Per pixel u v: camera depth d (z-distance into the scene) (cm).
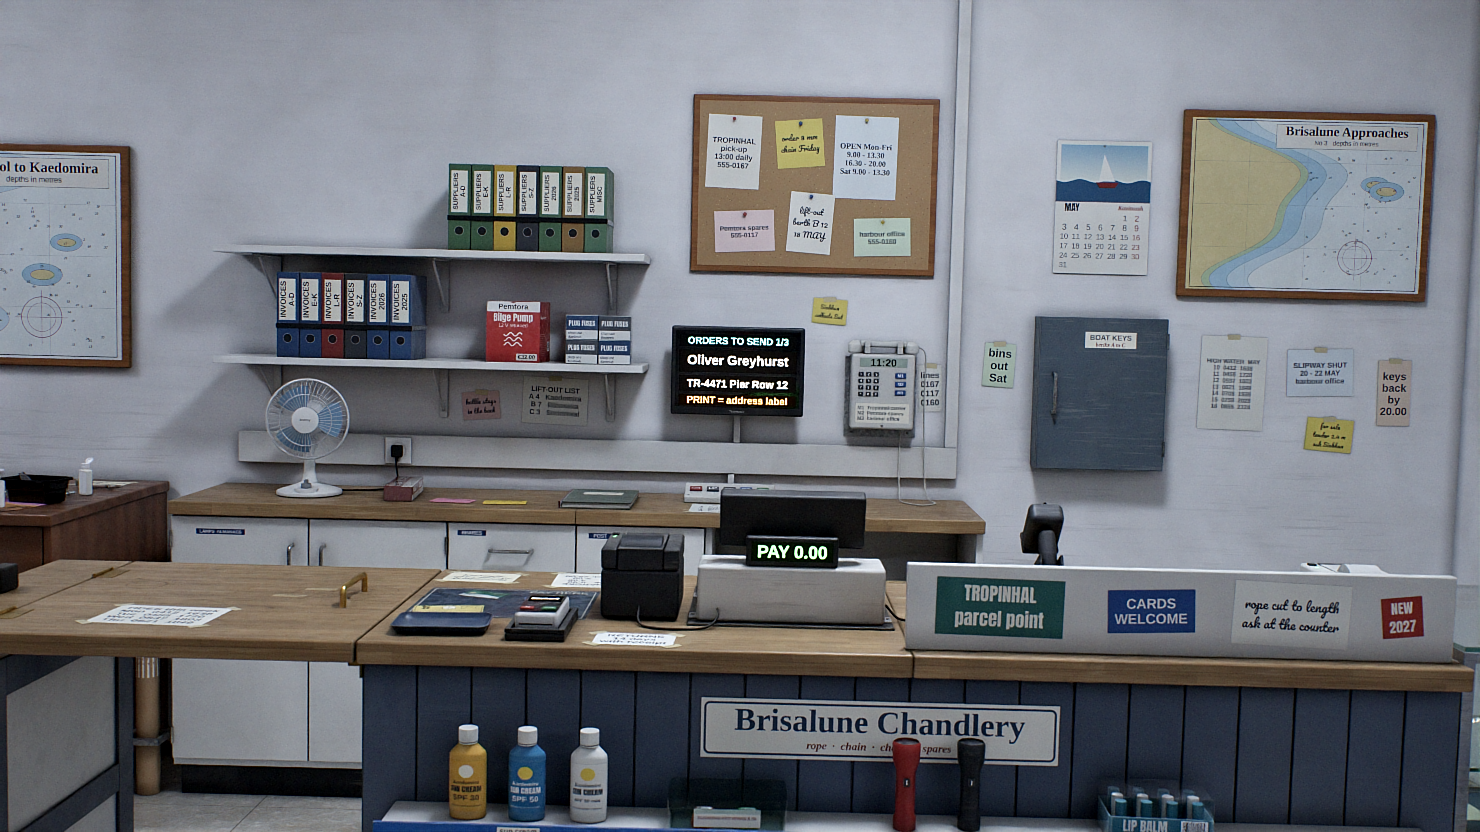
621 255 438.8
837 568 264.7
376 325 442.4
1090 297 463.0
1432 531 467.2
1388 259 458.9
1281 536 467.8
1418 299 459.8
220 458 469.8
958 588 248.0
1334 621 247.7
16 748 266.8
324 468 469.7
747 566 264.8
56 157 461.2
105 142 462.9
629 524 422.5
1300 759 249.7
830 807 251.2
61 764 284.5
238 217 464.2
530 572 312.7
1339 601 247.5
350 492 451.3
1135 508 467.7
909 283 463.3
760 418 466.9
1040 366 454.3
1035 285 462.9
